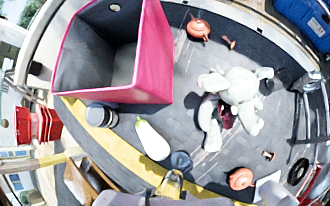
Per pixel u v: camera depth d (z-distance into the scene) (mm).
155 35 223
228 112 260
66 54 251
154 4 214
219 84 188
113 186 1060
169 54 365
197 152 374
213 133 329
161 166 394
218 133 329
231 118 276
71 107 548
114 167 460
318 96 225
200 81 216
